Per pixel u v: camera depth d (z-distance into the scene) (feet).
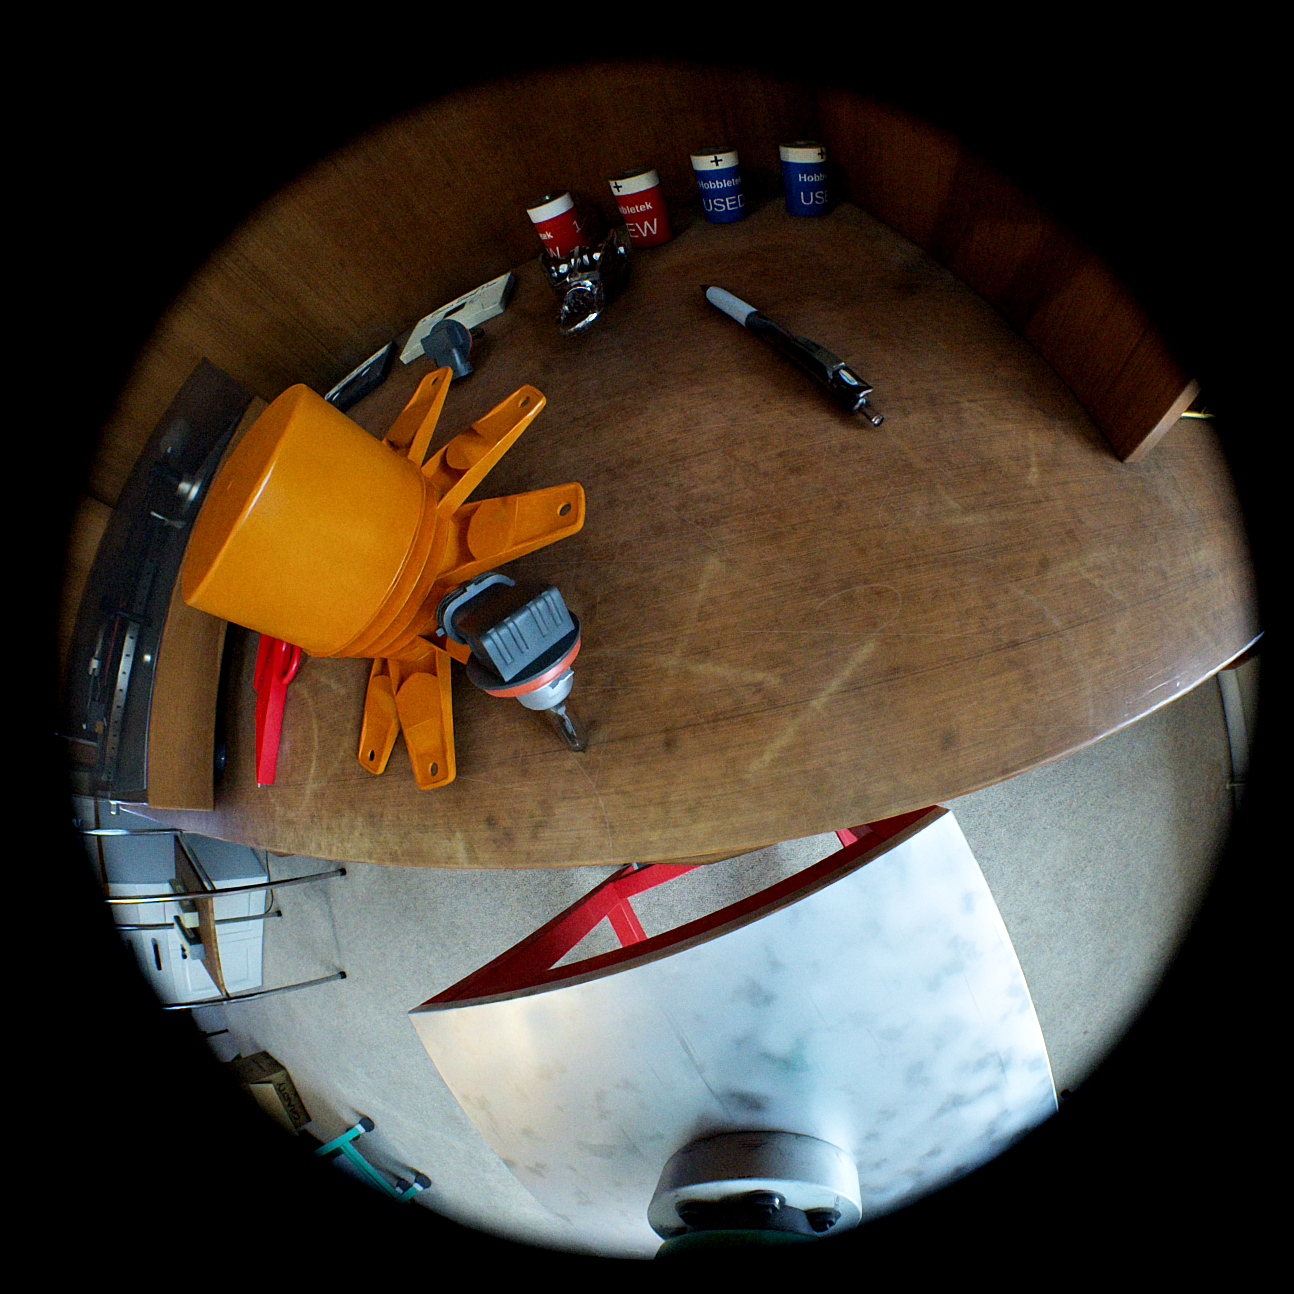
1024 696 0.311
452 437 0.633
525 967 1.127
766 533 0.426
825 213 0.585
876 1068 0.481
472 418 0.632
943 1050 0.452
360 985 2.938
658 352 0.552
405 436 0.426
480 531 0.405
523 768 0.431
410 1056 2.591
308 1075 2.756
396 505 0.336
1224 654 0.209
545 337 0.652
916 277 0.477
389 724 0.479
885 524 0.392
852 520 0.403
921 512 0.384
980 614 0.342
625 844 0.381
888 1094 0.449
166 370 0.537
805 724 0.367
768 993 0.591
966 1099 0.382
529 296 0.738
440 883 2.999
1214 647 0.219
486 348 0.705
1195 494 0.254
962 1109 0.374
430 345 0.608
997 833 2.047
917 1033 0.484
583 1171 0.513
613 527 0.480
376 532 0.317
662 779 0.389
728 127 0.487
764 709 0.381
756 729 0.378
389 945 2.973
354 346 0.894
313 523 0.258
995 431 0.379
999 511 0.358
